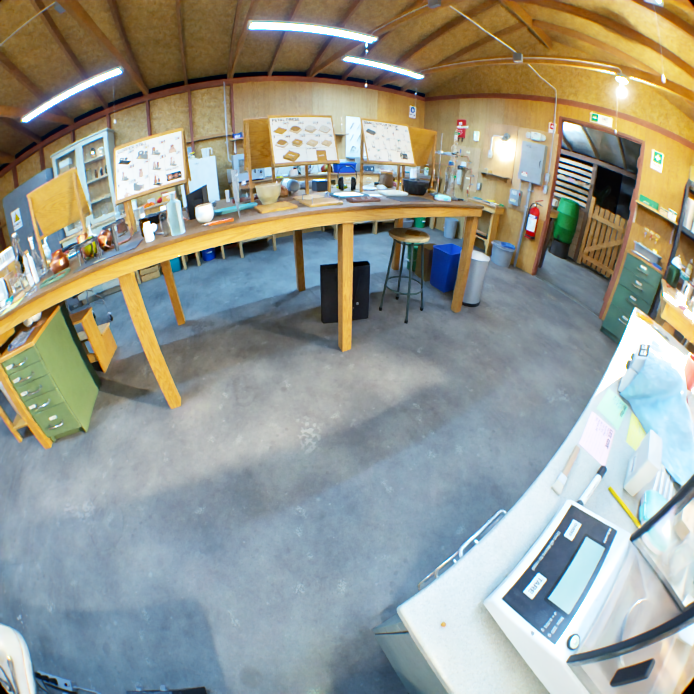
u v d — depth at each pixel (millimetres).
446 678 157
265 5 1493
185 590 695
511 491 1033
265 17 1675
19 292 793
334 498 1072
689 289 685
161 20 1145
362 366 1740
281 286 2658
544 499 312
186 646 525
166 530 869
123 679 307
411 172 2260
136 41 1222
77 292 837
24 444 932
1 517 474
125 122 2159
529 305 2473
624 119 1259
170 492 1012
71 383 1111
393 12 1793
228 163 3219
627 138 1344
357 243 3775
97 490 914
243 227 1145
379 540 927
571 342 1960
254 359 1782
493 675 145
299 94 3062
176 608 629
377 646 611
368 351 1860
